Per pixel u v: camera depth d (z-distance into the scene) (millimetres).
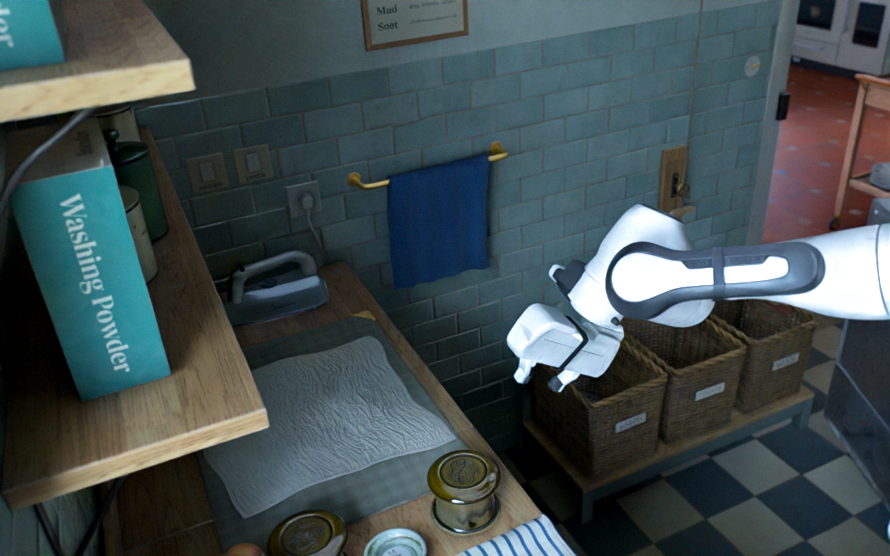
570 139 2232
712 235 2670
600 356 1175
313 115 1871
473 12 1941
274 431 1450
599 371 1195
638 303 948
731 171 2575
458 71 1987
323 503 1280
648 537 2307
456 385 2445
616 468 2359
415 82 1949
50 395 832
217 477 1350
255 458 1386
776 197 4383
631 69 2222
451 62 1968
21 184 703
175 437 759
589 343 1121
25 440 767
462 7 1909
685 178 2400
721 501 2413
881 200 2296
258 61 1764
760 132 2556
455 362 2403
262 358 1667
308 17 1771
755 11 2329
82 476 732
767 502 2398
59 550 855
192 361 873
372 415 1474
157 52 645
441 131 2039
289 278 1837
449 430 1422
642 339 2632
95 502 1246
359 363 1628
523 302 2420
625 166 2365
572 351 1136
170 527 1263
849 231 883
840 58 6280
